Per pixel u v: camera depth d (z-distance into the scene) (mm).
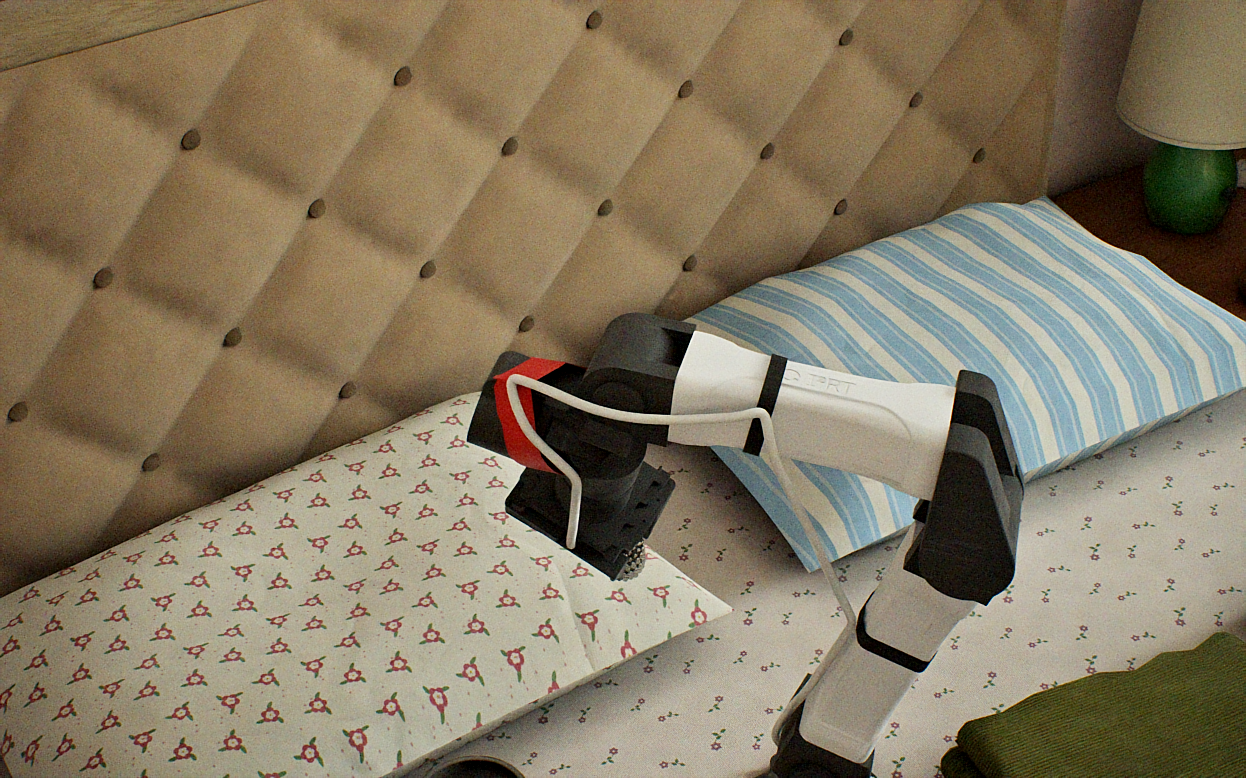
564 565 1557
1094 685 1452
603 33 1751
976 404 1148
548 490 1298
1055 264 1862
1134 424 1747
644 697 1553
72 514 1682
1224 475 1768
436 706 1450
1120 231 2288
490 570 1540
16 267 1531
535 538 1587
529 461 1210
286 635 1493
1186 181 2218
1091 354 1745
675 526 1742
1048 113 2171
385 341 1794
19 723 1457
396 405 1840
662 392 1142
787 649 1597
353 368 1786
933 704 1536
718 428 1155
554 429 1202
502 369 1202
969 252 1896
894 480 1142
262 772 1392
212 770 1381
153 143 1545
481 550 1564
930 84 2030
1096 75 2316
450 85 1677
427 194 1717
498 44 1675
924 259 1889
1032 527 1716
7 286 1532
